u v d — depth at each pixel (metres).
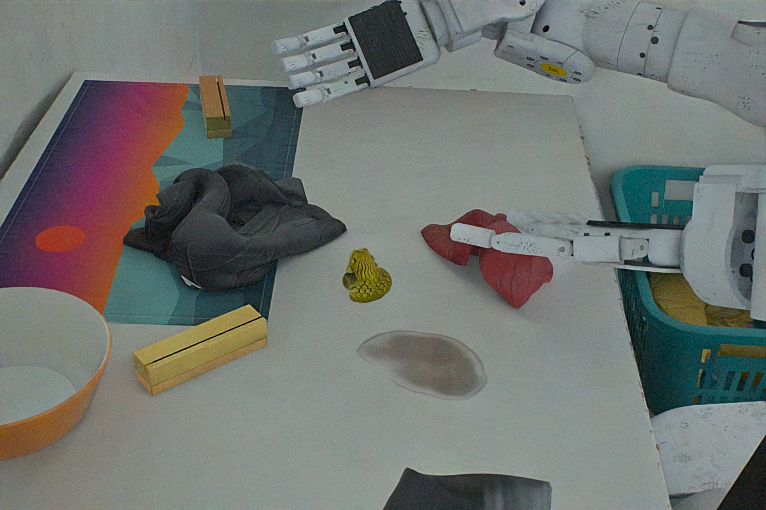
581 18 1.118
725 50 1.058
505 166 1.078
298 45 1.110
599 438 0.757
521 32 1.116
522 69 2.059
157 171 1.042
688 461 1.259
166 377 0.777
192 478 0.712
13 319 0.771
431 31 1.135
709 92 1.086
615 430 0.764
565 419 0.772
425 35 1.130
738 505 1.120
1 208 0.981
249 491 0.704
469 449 0.743
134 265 0.909
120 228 0.956
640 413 0.780
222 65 2.080
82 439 0.739
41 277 0.891
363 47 1.121
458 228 0.741
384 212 0.997
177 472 0.716
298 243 0.904
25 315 0.771
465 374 0.808
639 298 1.759
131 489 0.702
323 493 0.705
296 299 0.880
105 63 1.429
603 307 0.886
